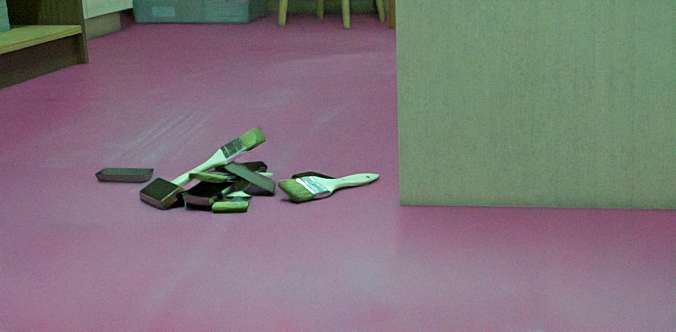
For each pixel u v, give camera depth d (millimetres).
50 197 1641
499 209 1569
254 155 1919
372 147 1982
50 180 1745
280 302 1198
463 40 1509
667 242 1411
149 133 2112
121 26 4081
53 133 2114
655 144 1538
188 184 1717
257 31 3899
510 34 1502
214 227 1483
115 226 1489
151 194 1594
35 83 2731
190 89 2633
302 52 3317
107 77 2827
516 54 1510
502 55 1512
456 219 1518
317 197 1622
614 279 1270
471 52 1513
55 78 2812
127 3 3872
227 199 1588
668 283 1256
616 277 1277
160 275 1288
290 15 4494
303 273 1294
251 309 1177
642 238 1428
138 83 2727
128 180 1727
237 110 2354
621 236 1437
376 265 1322
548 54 1507
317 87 2658
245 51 3344
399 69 1528
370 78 2798
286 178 1754
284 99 2490
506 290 1234
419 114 1547
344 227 1481
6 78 2661
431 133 1555
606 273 1291
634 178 1556
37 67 2827
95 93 2578
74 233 1457
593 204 1573
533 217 1527
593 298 1208
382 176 1765
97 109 2370
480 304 1190
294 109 2364
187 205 1588
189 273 1295
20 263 1333
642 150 1542
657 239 1424
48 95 2552
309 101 2463
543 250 1379
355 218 1525
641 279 1270
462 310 1173
